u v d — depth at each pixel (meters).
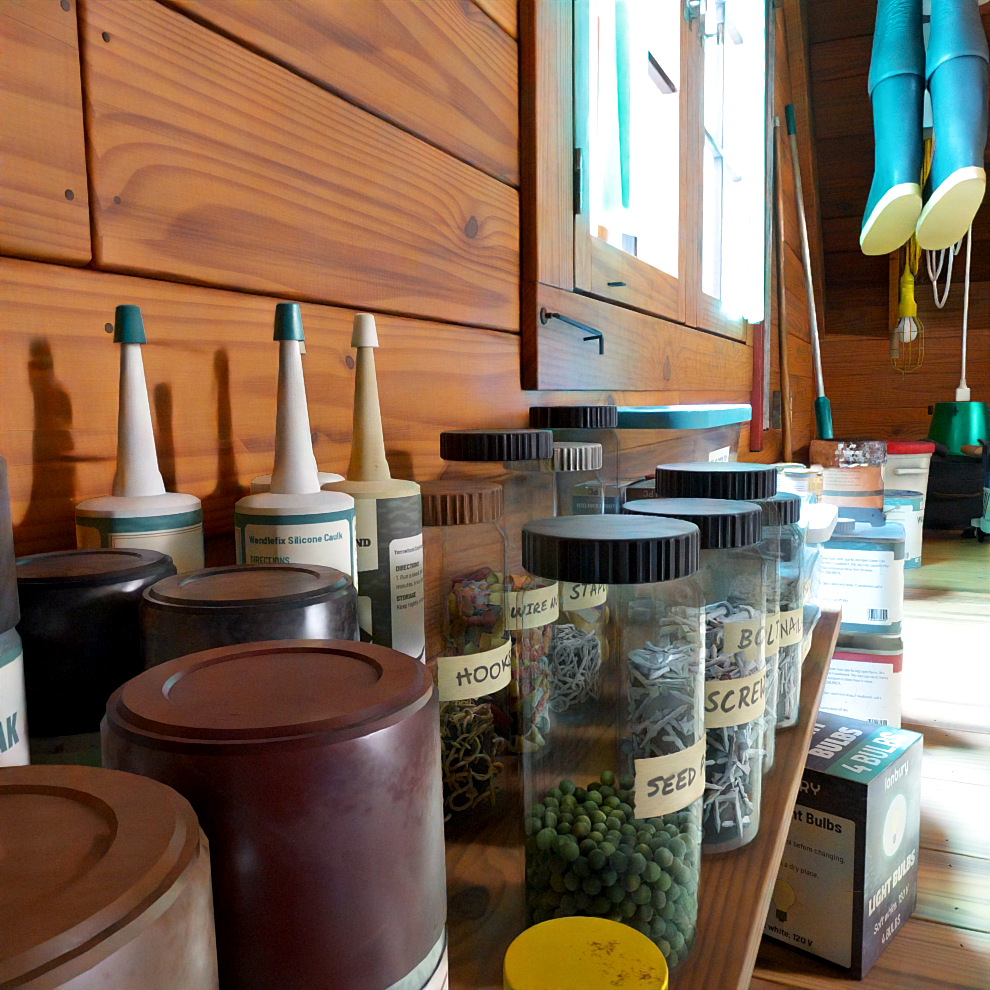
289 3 0.538
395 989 0.163
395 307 0.662
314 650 0.196
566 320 0.902
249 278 0.513
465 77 0.754
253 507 0.369
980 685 1.432
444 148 0.730
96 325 0.416
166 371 0.457
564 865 0.396
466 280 0.769
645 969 0.299
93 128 0.413
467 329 0.774
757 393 2.218
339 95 0.596
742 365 2.010
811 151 2.994
